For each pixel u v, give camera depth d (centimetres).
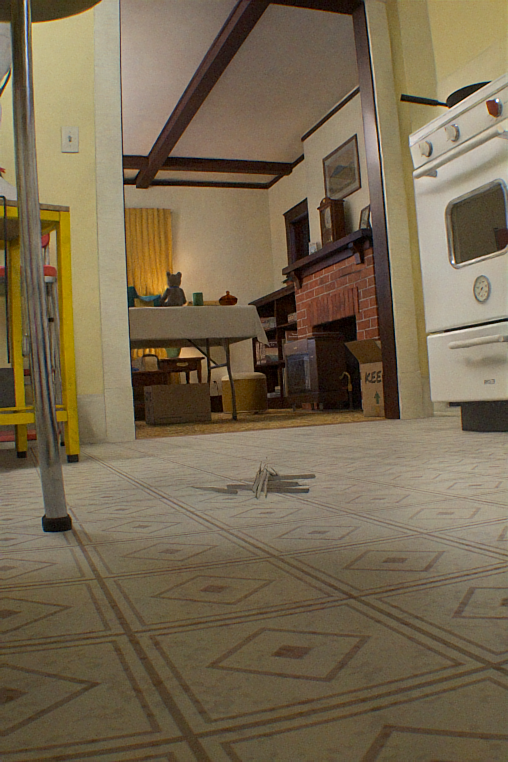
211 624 43.4
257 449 193.4
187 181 799.8
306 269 629.5
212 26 456.1
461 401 199.3
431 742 25.9
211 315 460.2
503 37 267.0
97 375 281.1
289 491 102.7
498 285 180.1
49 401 79.6
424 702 29.7
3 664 36.9
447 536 64.5
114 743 27.4
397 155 331.1
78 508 97.8
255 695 32.0
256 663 36.2
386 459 141.9
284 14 445.7
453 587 47.6
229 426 377.6
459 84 297.9
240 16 426.4
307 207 722.5
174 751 26.6
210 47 483.5
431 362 211.7
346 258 559.1
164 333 449.1
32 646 40.0
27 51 78.1
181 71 521.5
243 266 816.5
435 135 203.2
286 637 40.1
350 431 252.1
